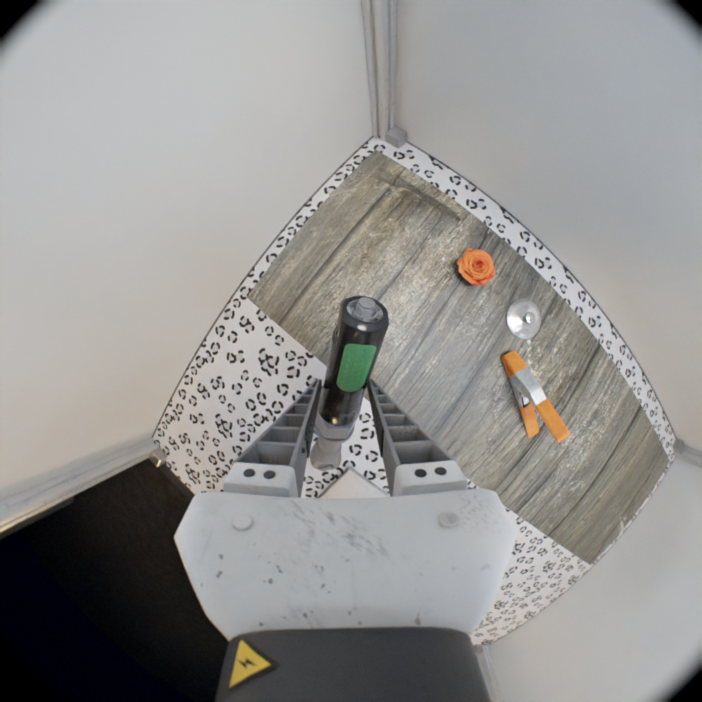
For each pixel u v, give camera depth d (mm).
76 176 100
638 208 172
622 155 142
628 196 174
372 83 269
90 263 162
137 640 1808
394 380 413
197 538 51
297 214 419
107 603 1781
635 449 366
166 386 418
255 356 433
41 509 163
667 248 168
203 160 200
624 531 368
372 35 182
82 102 64
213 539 51
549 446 390
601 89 101
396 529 60
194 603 1485
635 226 194
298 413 153
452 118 282
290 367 428
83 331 192
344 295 416
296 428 121
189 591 1477
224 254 342
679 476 304
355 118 328
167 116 132
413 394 411
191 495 463
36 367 145
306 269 420
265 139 242
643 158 122
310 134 291
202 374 444
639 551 286
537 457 393
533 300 387
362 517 64
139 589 1584
